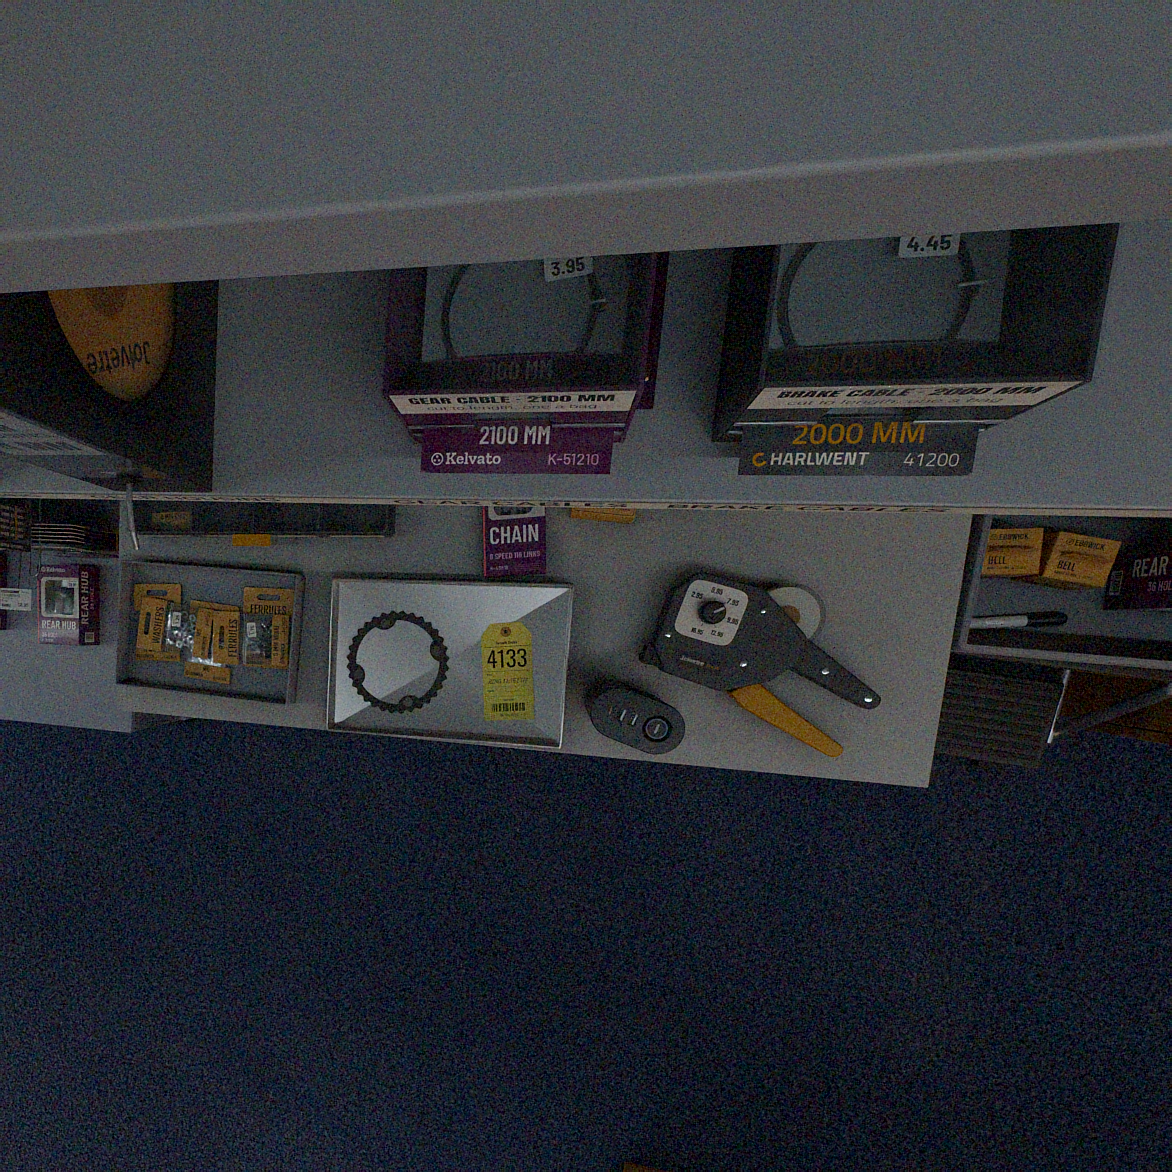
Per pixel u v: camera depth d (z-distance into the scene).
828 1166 1.735
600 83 0.141
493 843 1.856
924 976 1.640
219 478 0.537
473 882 1.880
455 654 0.931
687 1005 1.778
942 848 1.604
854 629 0.818
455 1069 1.948
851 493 0.437
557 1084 1.881
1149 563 1.014
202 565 1.010
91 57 0.166
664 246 0.162
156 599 1.015
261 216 0.161
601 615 0.885
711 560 0.848
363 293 0.497
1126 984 1.544
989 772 1.566
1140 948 1.531
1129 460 0.402
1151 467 0.400
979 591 1.131
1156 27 0.119
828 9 0.130
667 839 1.748
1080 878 1.545
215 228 0.166
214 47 0.158
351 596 0.957
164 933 2.130
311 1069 2.057
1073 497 0.410
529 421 0.443
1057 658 1.013
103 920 2.179
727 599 0.806
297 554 0.973
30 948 2.258
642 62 0.138
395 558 0.941
